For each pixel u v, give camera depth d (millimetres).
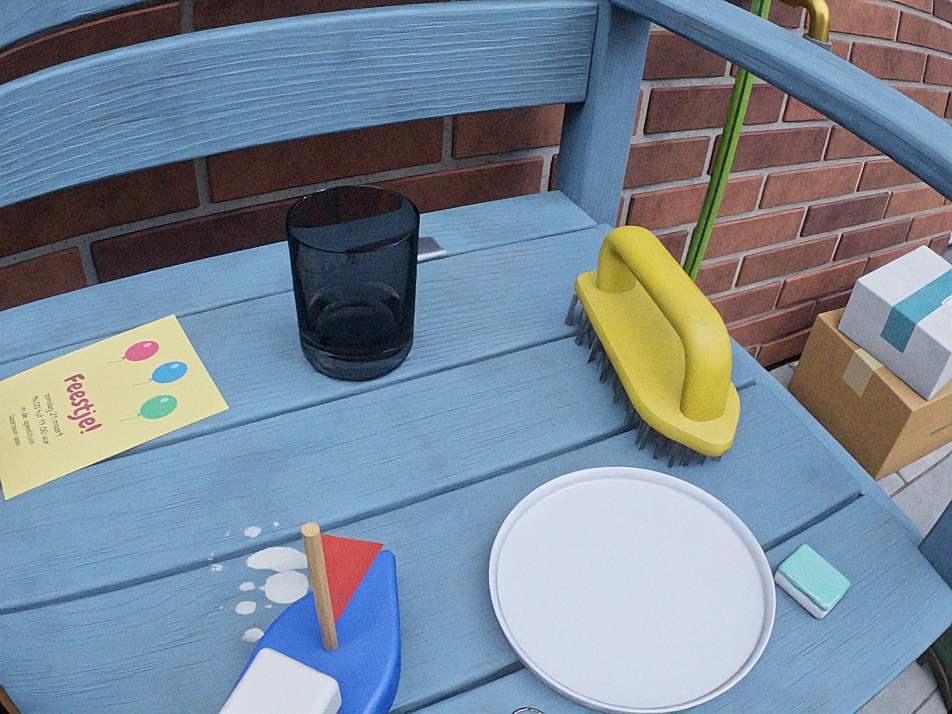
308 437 414
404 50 491
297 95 477
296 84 472
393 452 410
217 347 466
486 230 594
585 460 415
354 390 448
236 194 601
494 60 526
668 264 419
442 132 655
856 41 819
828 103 362
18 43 431
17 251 530
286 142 594
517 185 730
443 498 388
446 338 488
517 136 693
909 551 370
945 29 876
